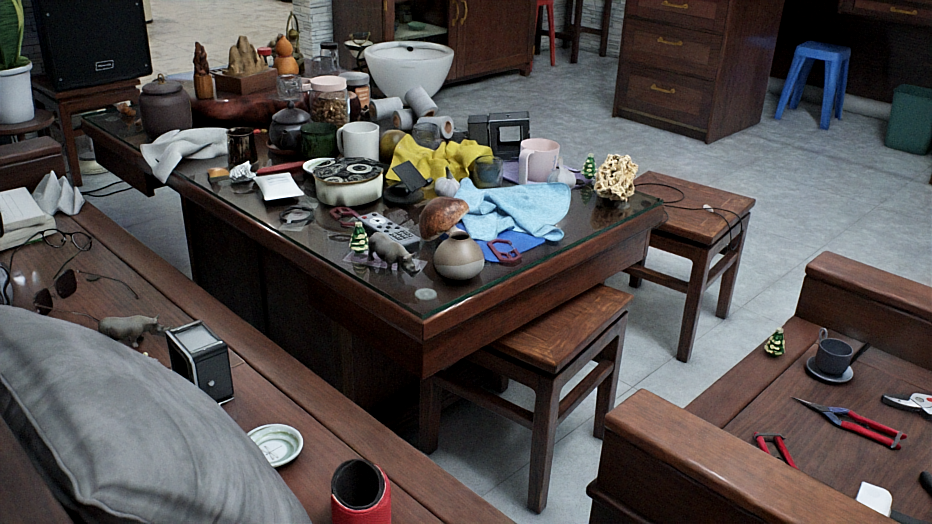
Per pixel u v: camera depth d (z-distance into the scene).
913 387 1.395
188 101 1.944
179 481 0.745
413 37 4.114
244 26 6.009
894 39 4.116
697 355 2.160
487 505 1.113
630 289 2.482
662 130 3.969
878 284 1.491
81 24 2.885
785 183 3.361
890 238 2.890
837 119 4.266
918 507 1.127
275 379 1.363
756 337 2.251
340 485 1.041
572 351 1.473
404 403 1.832
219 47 5.345
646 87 3.940
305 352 1.792
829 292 1.547
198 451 0.797
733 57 3.666
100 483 0.663
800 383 1.398
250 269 1.848
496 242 1.479
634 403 1.140
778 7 3.829
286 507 0.900
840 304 1.538
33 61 3.204
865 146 3.860
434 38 4.410
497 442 1.814
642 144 3.761
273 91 2.117
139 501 0.699
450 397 1.897
